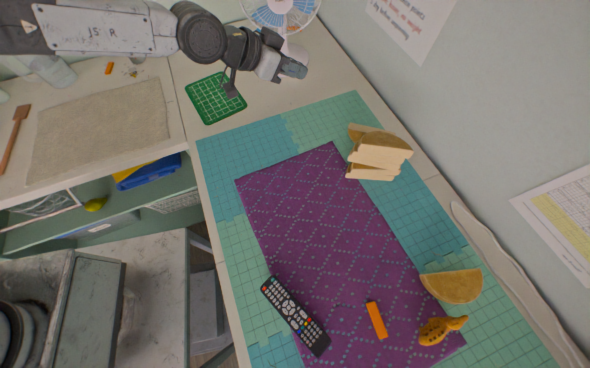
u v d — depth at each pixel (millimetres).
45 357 388
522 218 552
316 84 908
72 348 433
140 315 619
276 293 540
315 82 913
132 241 709
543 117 449
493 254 606
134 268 673
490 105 533
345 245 606
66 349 422
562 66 401
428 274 544
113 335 541
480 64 523
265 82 922
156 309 624
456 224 644
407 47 695
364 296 551
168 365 568
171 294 639
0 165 763
